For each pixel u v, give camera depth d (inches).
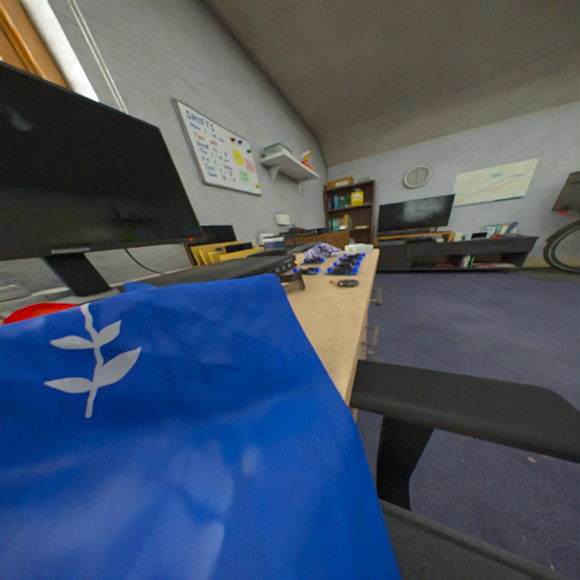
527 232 75.44
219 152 32.88
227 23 32.19
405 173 80.43
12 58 17.52
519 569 6.27
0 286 12.01
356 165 85.66
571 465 18.52
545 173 65.69
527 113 60.37
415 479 18.76
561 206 59.66
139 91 22.39
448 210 75.59
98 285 13.70
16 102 9.31
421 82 51.23
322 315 6.97
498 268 74.07
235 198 37.89
